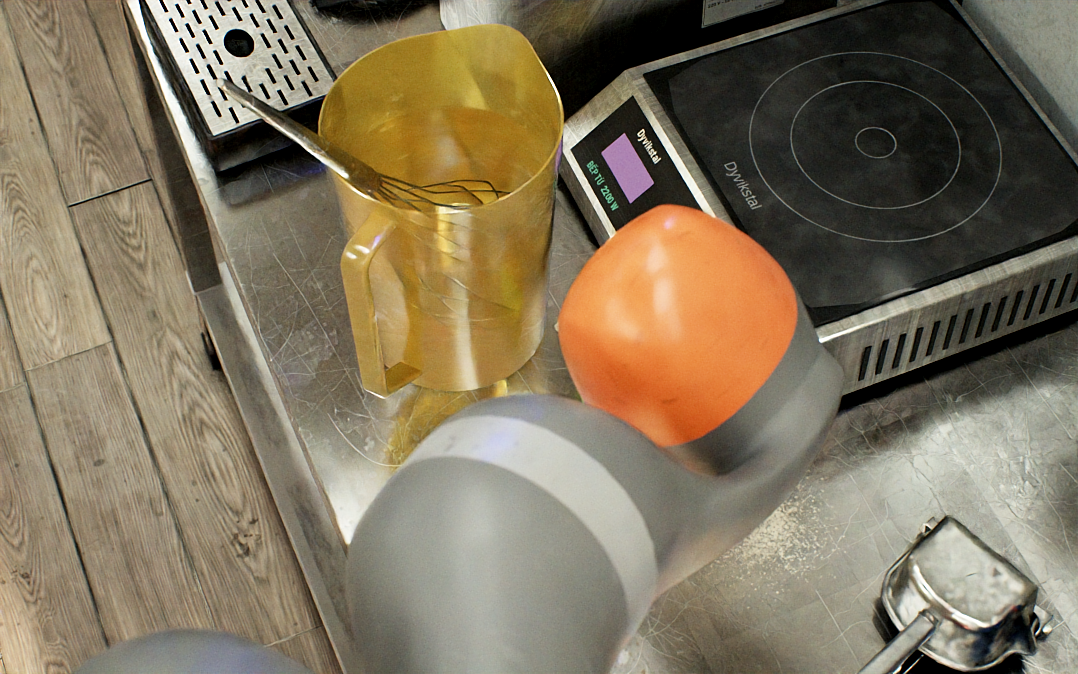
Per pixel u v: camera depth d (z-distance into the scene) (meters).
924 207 1.443
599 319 0.907
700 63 1.540
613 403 0.930
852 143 1.485
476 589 0.747
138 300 2.535
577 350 0.926
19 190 2.661
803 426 0.933
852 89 1.522
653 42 1.576
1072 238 1.428
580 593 0.763
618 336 0.903
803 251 1.416
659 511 0.822
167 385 2.447
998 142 1.486
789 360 0.936
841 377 0.963
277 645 2.211
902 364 1.446
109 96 2.776
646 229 0.920
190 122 1.642
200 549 2.293
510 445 0.799
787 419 0.935
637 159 1.504
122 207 2.639
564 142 1.557
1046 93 1.569
